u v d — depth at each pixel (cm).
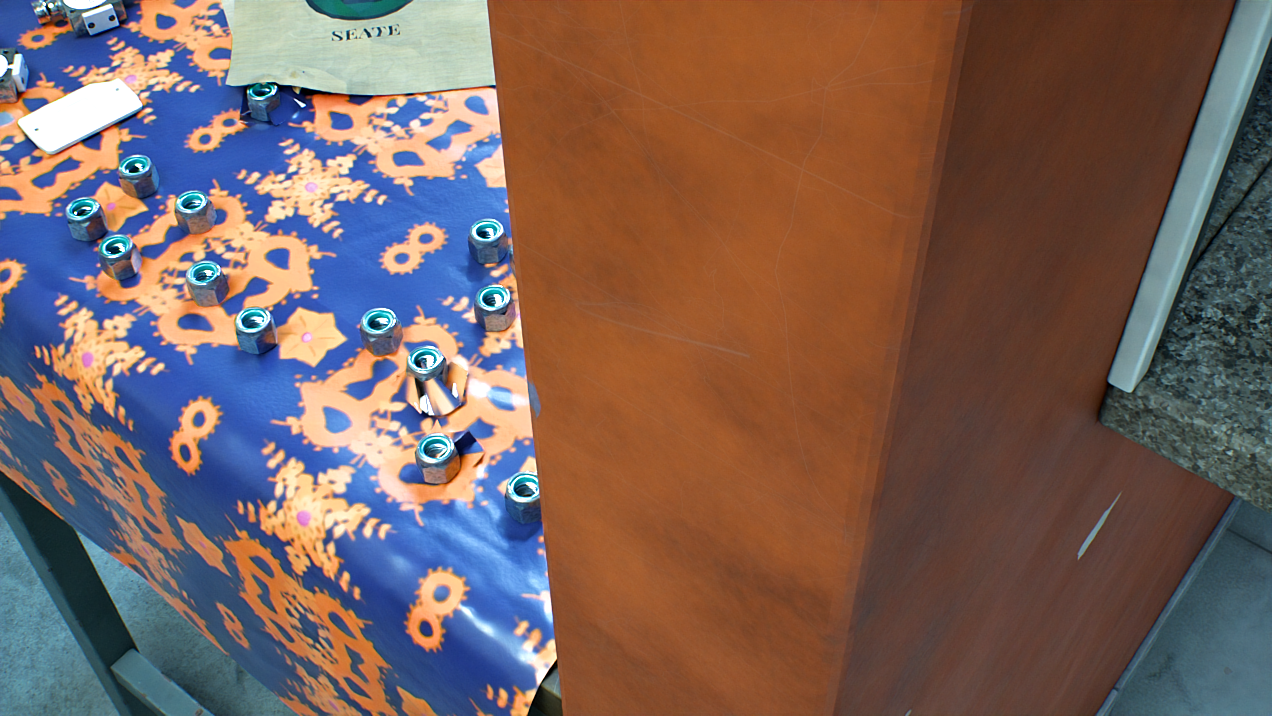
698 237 35.3
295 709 90.6
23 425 91.2
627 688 55.4
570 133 36.0
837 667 44.6
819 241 32.7
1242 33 45.3
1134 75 39.0
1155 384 58.3
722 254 35.2
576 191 37.4
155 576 93.8
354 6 98.6
